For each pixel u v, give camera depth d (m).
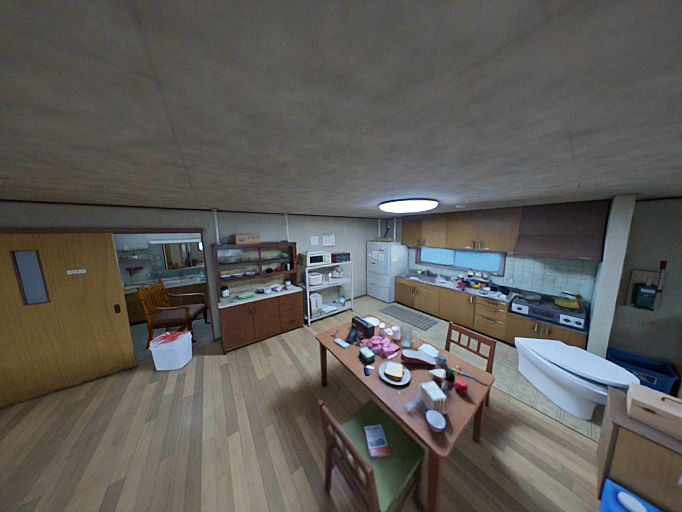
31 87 0.360
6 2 0.227
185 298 3.303
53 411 1.556
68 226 1.728
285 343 2.471
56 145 0.598
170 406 1.591
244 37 0.271
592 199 1.807
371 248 3.962
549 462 1.186
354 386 1.779
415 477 1.009
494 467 1.164
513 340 2.307
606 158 0.751
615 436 0.923
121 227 1.925
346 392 1.713
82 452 1.263
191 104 0.412
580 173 0.952
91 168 0.814
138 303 2.954
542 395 1.665
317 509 0.995
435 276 3.571
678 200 1.690
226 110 0.433
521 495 1.040
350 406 1.577
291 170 0.864
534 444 1.286
